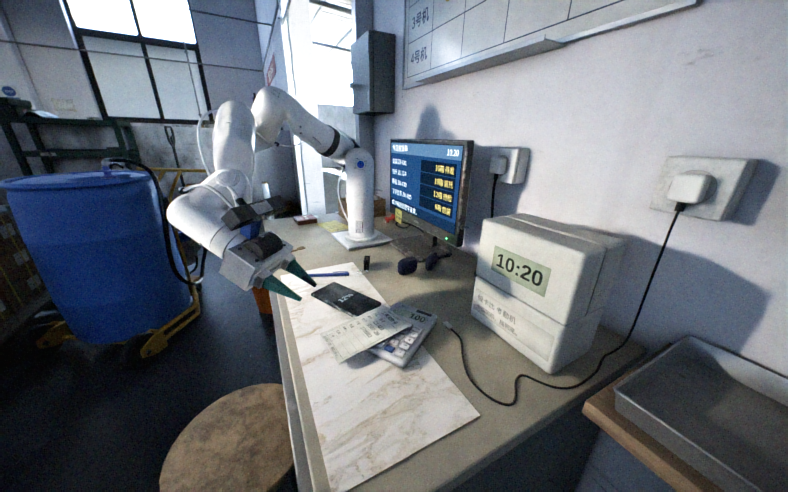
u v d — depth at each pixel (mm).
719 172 377
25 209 1130
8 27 4965
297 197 4731
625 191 513
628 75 483
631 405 337
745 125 378
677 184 398
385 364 459
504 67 703
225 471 560
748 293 398
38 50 5230
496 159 686
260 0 5239
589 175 563
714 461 276
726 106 390
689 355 449
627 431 332
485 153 803
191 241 1950
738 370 404
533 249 431
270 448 603
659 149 461
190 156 3908
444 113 940
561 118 596
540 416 380
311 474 310
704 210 395
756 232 384
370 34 1104
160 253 1456
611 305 563
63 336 1466
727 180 372
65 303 1282
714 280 427
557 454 511
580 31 528
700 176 378
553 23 570
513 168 673
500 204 782
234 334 1616
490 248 510
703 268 436
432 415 376
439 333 538
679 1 405
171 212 482
